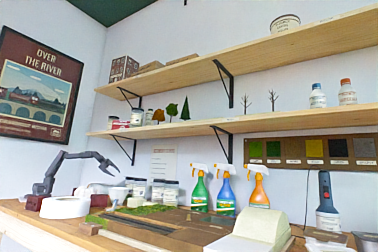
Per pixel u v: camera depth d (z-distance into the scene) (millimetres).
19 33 1431
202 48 1308
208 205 1048
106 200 955
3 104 1340
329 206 664
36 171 1467
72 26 1766
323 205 674
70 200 752
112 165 1097
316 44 824
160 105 1398
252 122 809
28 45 1481
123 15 1870
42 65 1545
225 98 1135
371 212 716
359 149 762
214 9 1328
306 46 840
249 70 1055
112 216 627
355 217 736
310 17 982
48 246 639
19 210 786
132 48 1733
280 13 1071
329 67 890
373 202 719
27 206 803
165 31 1547
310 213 810
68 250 580
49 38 1608
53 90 1594
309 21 980
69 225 626
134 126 1177
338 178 787
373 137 751
